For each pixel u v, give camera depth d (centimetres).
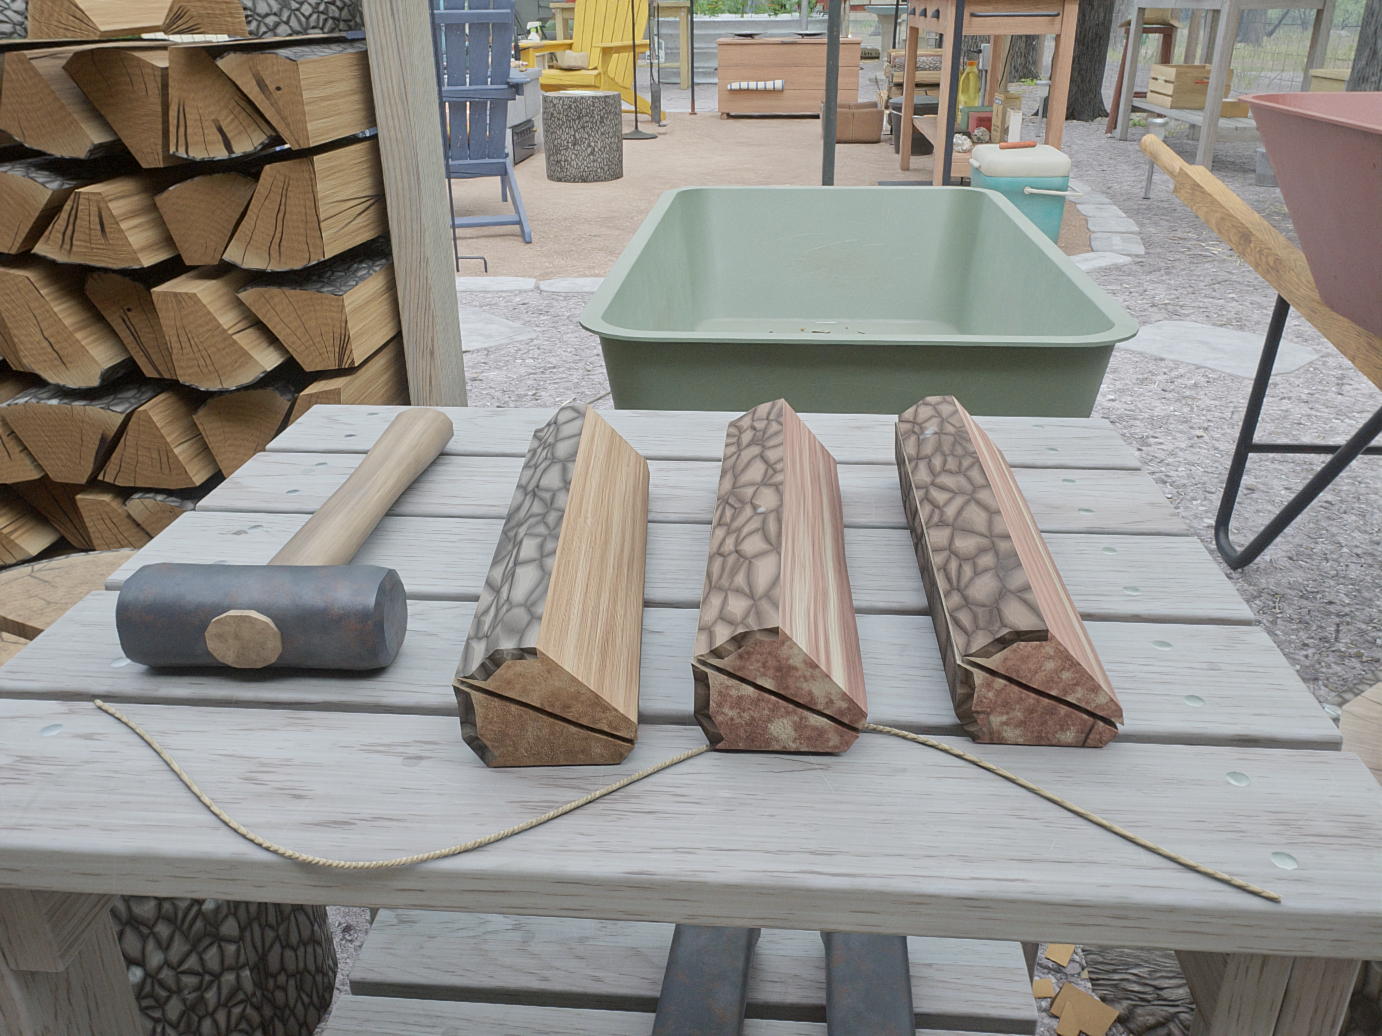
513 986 75.0
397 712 44.6
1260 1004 38.2
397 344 119.9
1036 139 664.0
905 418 61.6
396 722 43.0
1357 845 36.3
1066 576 53.2
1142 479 64.0
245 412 110.4
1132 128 714.2
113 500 113.8
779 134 700.3
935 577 46.2
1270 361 161.0
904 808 38.2
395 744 41.7
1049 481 63.8
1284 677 45.2
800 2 1117.0
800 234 183.8
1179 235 393.0
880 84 1095.2
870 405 105.7
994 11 388.3
